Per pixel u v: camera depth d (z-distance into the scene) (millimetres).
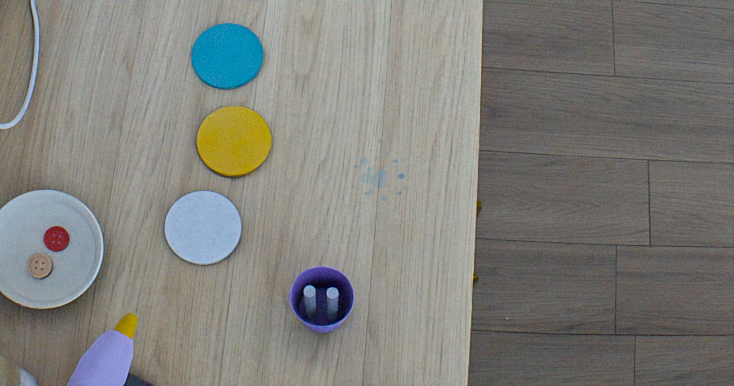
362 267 1042
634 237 1924
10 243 1043
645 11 2171
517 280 1888
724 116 2047
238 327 1011
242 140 1106
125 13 1188
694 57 2115
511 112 2059
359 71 1152
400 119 1124
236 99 1136
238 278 1036
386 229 1063
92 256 1032
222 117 1119
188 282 1034
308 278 997
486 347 1824
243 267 1042
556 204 1962
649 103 2065
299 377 985
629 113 2054
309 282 1007
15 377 893
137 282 1033
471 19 1184
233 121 1116
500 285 1883
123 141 1111
